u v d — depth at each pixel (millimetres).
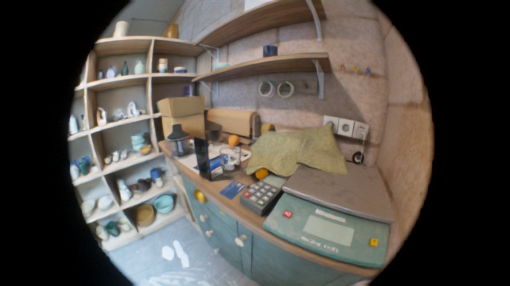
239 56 866
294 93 696
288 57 433
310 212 240
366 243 128
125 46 475
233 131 916
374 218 156
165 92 1054
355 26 332
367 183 267
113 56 491
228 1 747
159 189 925
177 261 643
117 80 478
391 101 317
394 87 272
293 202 274
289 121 763
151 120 773
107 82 419
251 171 427
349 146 558
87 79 268
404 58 144
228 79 978
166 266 559
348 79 478
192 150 697
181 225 1039
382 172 349
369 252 108
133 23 1202
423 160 102
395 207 177
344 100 524
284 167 467
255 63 536
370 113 445
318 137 548
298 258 222
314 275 204
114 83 504
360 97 462
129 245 572
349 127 505
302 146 498
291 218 240
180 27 1418
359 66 415
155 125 1049
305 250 185
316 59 388
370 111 443
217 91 1105
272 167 518
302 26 521
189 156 617
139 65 625
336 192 260
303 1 317
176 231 951
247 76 874
